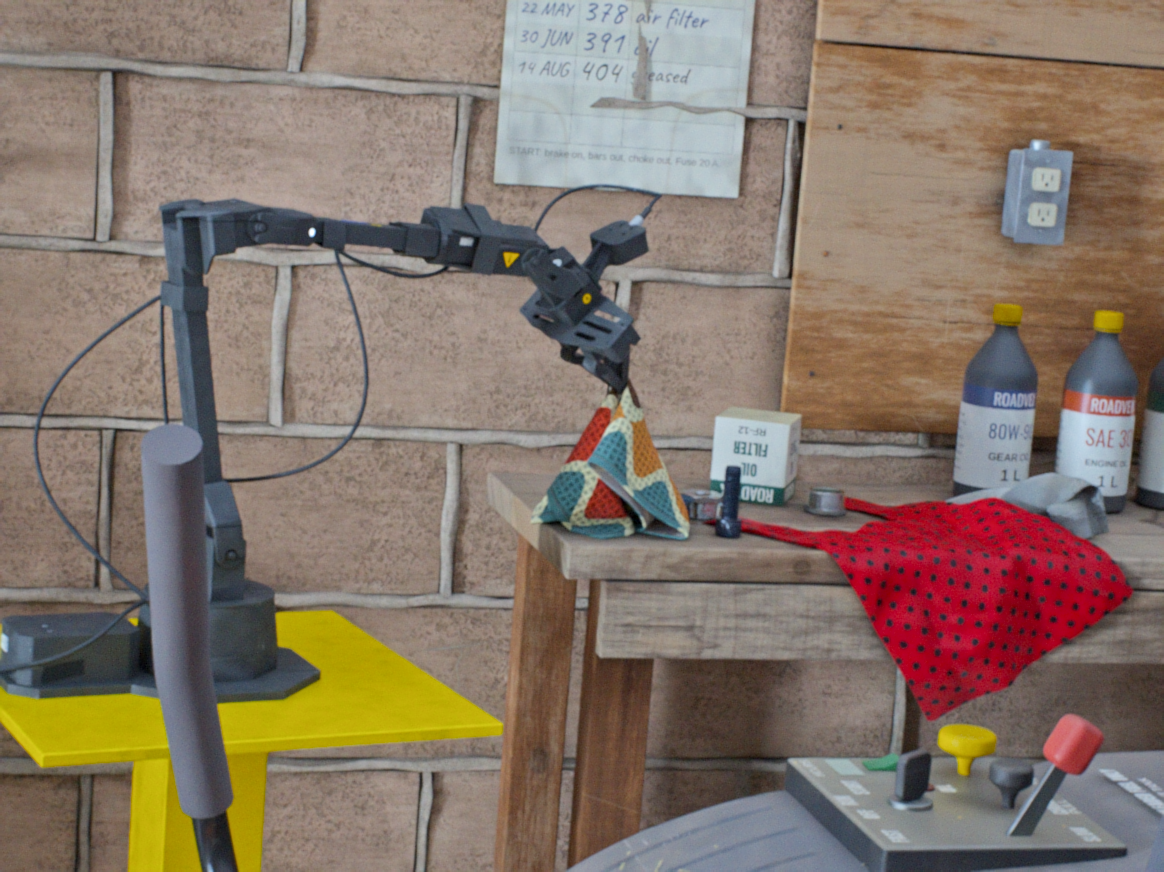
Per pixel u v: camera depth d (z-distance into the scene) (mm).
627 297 2961
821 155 2939
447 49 2860
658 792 3093
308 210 2854
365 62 2839
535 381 2959
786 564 2572
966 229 3002
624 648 2536
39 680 2249
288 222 2270
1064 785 1732
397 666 2446
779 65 2963
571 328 2506
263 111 2821
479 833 3043
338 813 2992
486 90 2876
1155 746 3261
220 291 2846
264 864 2980
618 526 2586
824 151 2939
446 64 2863
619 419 2558
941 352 3023
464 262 2412
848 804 1636
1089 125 3018
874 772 1713
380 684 2376
